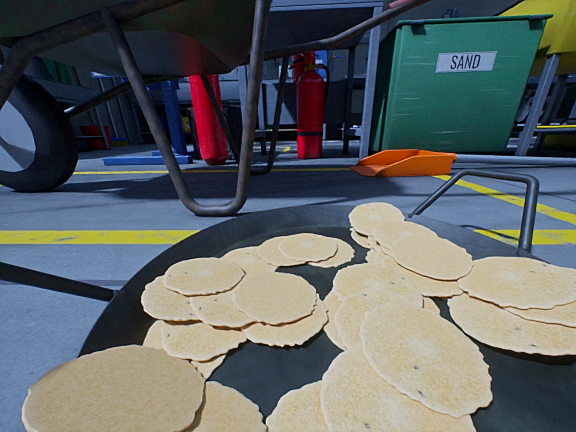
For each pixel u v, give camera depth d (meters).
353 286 0.224
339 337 0.173
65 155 0.641
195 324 0.189
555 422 0.126
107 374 0.129
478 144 1.099
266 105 1.515
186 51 0.506
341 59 3.583
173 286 0.212
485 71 0.989
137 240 0.360
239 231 0.348
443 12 3.317
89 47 0.471
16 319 0.210
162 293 0.207
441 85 1.015
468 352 0.155
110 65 0.597
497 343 0.161
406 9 0.695
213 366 0.159
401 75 1.007
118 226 0.418
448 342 0.162
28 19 0.388
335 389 0.138
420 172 0.790
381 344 0.159
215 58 0.558
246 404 0.135
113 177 0.900
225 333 0.181
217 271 0.249
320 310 0.202
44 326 0.202
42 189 0.681
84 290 0.172
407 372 0.142
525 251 0.235
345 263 0.281
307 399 0.137
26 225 0.433
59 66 2.395
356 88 3.664
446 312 0.203
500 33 0.938
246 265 0.279
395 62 0.999
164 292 0.209
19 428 0.132
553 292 0.179
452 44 0.959
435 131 1.085
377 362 0.148
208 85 0.743
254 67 0.356
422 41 0.959
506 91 1.013
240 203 0.439
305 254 0.291
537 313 0.170
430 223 0.326
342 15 0.980
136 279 0.214
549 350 0.147
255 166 1.101
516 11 1.122
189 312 0.191
